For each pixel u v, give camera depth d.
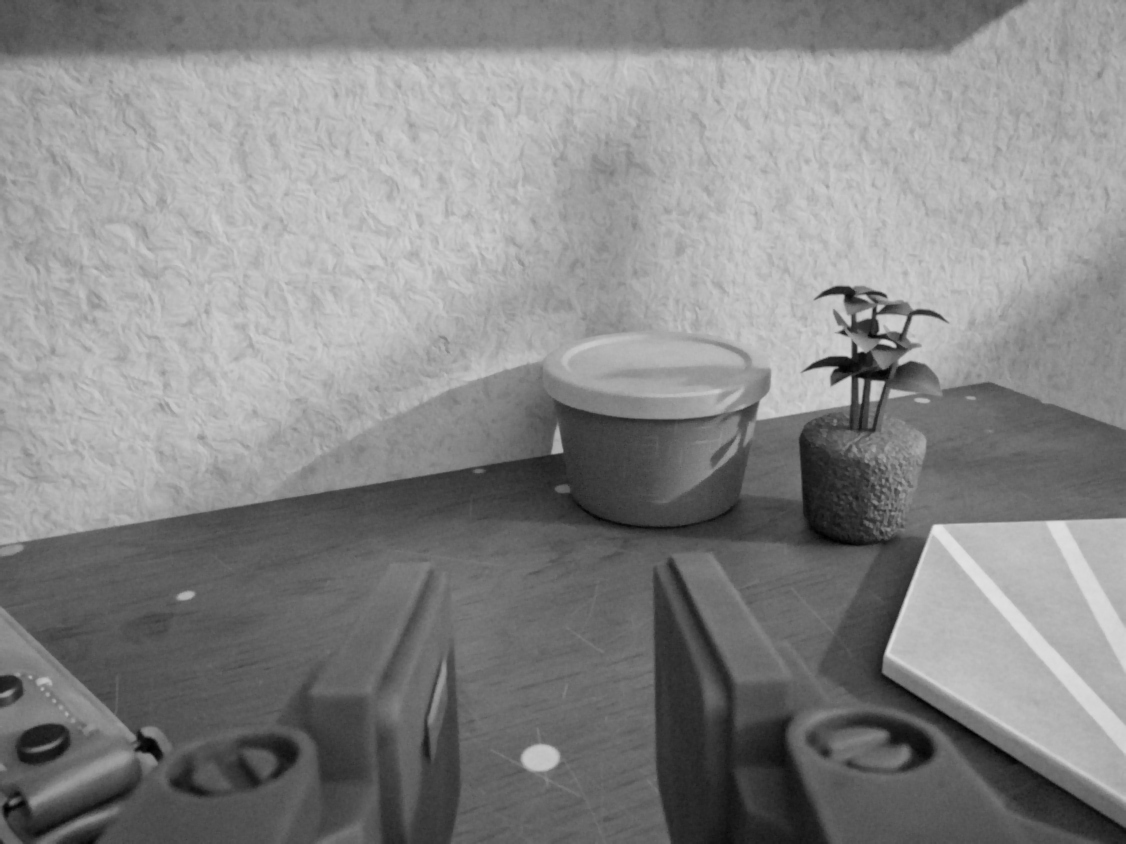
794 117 0.509
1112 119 0.598
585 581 0.373
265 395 0.450
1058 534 0.381
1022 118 0.569
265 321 0.438
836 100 0.516
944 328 0.601
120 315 0.413
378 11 0.412
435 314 0.469
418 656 0.082
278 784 0.060
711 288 0.525
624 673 0.312
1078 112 0.585
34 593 0.373
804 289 0.549
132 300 0.413
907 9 0.514
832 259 0.550
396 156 0.436
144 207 0.403
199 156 0.404
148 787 0.060
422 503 0.451
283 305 0.439
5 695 0.148
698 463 0.402
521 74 0.446
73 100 0.379
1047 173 0.592
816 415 0.562
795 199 0.527
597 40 0.454
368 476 0.484
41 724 0.140
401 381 0.474
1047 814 0.241
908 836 0.052
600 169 0.477
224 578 0.382
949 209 0.571
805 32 0.495
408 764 0.075
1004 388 0.604
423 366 0.475
